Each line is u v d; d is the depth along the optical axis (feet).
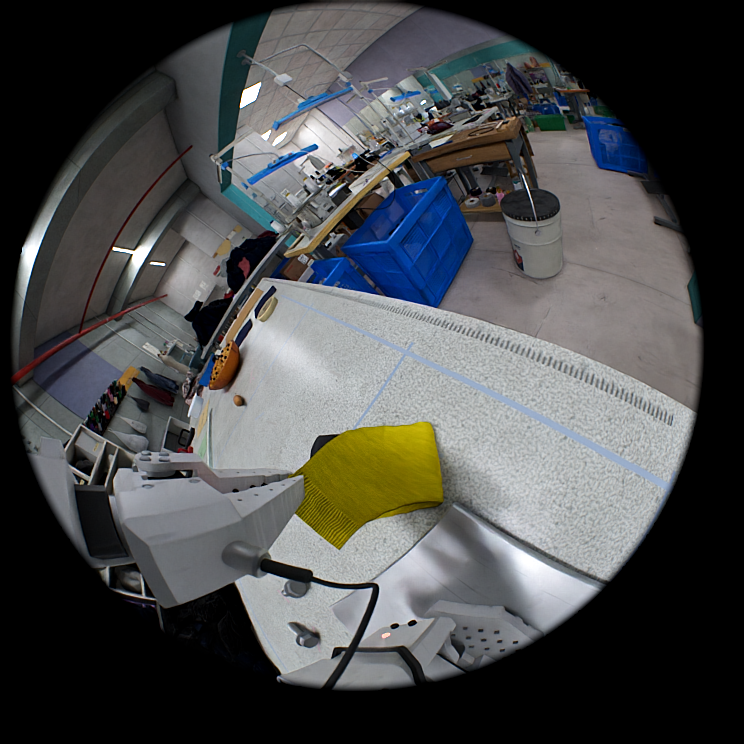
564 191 2.595
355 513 0.362
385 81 7.625
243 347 2.191
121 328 7.633
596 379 0.255
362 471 0.446
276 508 0.215
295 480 0.308
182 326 16.160
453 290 3.955
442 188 3.155
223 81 1.204
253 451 1.012
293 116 1.898
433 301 3.916
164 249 11.962
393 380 0.672
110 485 1.782
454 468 0.411
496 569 0.178
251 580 0.485
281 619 0.282
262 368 1.467
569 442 0.252
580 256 2.111
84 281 3.490
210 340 6.893
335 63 5.549
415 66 5.147
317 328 1.185
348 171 10.846
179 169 5.927
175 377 9.543
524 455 0.316
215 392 2.282
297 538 0.538
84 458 1.472
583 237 2.094
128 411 4.751
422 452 0.444
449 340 0.605
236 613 0.294
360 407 0.703
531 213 1.907
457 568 0.228
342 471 0.423
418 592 0.225
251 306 3.094
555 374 0.344
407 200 4.238
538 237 2.064
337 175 10.851
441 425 0.494
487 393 0.452
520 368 0.418
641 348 0.946
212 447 1.530
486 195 3.456
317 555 0.455
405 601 0.219
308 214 3.568
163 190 6.096
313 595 0.345
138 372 6.888
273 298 2.038
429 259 3.656
